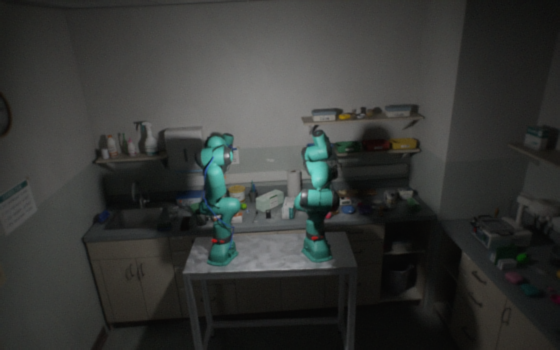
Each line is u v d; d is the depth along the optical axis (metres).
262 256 2.400
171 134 2.929
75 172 2.706
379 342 2.843
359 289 3.026
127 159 2.945
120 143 3.068
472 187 2.713
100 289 2.898
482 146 2.600
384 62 2.941
